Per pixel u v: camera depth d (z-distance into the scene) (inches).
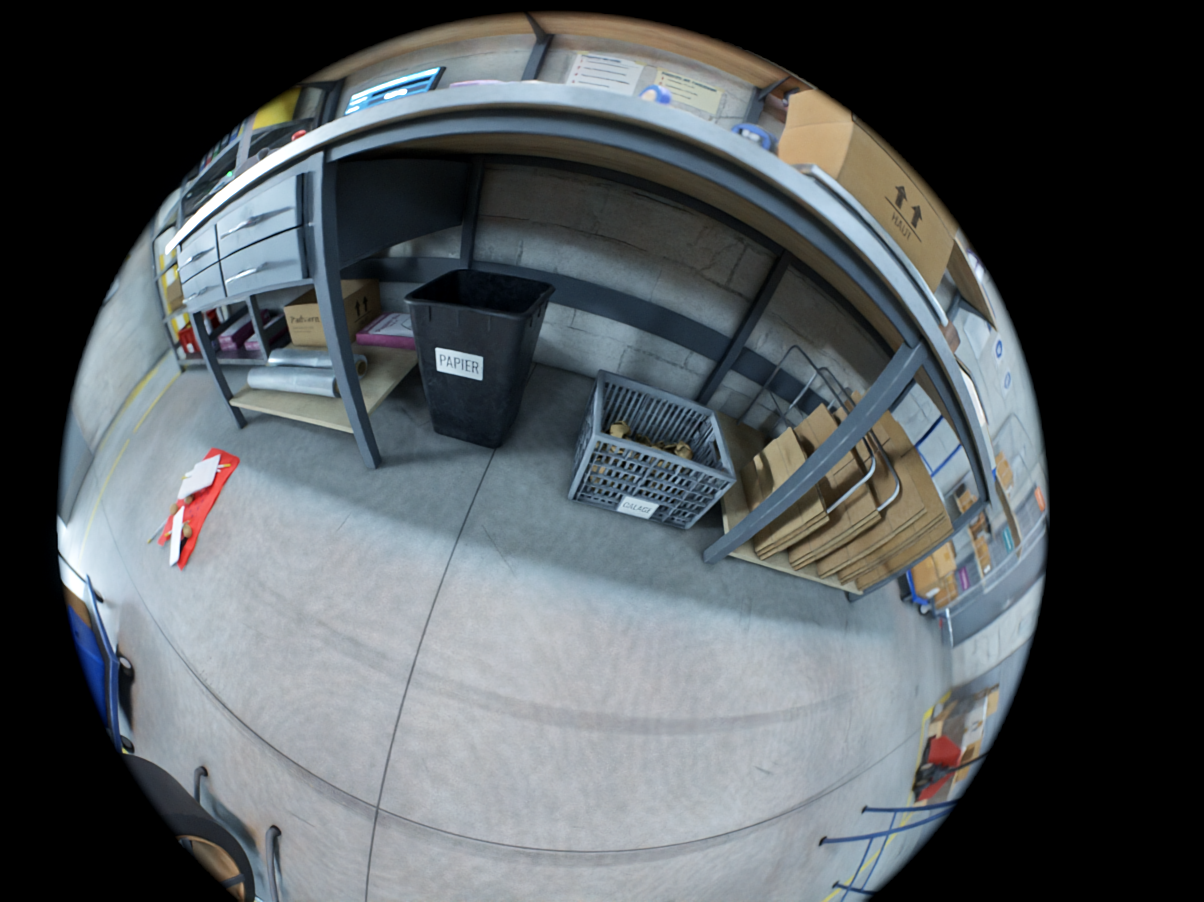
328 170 6.91
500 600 28.41
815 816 16.46
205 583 19.67
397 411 38.36
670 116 4.26
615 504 35.72
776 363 38.46
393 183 14.25
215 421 30.66
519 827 17.23
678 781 21.17
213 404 32.28
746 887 11.23
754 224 19.47
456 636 25.78
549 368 49.80
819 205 5.01
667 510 35.09
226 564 21.92
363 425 27.49
